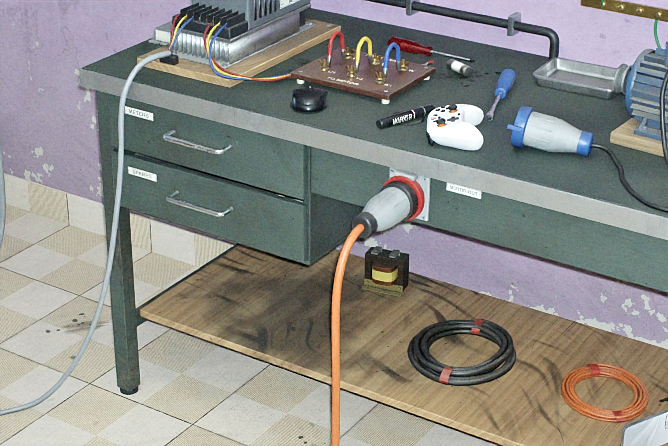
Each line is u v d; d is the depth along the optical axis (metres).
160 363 3.391
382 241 3.461
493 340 3.084
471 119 2.630
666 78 2.460
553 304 3.255
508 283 3.302
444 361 3.020
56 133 3.955
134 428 3.146
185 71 2.868
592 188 2.407
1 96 4.023
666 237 2.321
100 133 2.990
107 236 3.099
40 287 3.723
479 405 2.869
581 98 2.788
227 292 3.283
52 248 3.925
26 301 3.655
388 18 3.209
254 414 3.200
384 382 2.943
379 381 2.947
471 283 3.361
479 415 2.836
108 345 3.463
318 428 3.153
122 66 2.929
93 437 3.113
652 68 2.538
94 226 4.001
